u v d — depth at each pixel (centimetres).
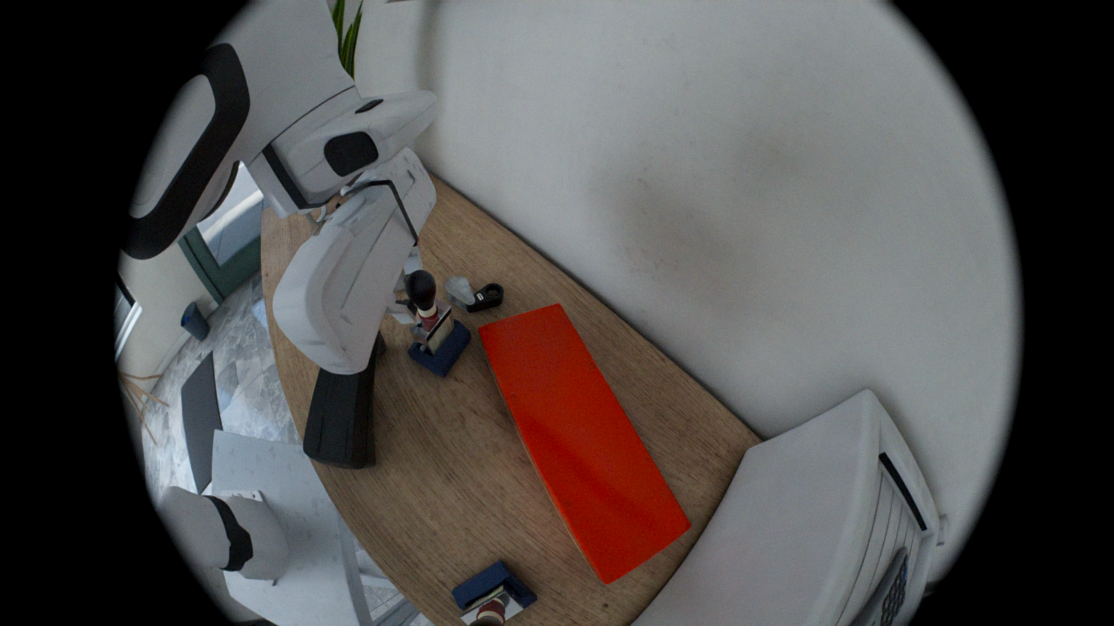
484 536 21.5
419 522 20.7
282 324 11.3
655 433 31.1
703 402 34.6
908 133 6.4
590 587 19.9
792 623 5.6
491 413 29.2
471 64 31.1
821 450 16.7
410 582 16.5
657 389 34.6
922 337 12.1
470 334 32.9
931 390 11.7
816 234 18.1
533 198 40.7
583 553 20.9
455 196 50.7
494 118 35.7
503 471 25.9
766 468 23.0
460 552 20.0
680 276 31.5
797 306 22.8
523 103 30.9
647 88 20.9
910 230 10.4
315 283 11.1
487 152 41.3
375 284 17.3
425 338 25.9
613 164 28.9
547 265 43.5
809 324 22.5
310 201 11.4
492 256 42.6
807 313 22.2
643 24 16.1
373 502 20.4
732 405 35.6
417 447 25.2
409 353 29.5
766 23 9.6
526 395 28.0
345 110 9.3
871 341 17.4
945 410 9.7
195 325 63.8
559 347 31.9
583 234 38.2
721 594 13.0
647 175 27.1
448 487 23.7
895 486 11.7
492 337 31.0
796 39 8.9
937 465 10.0
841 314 19.3
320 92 7.3
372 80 53.6
